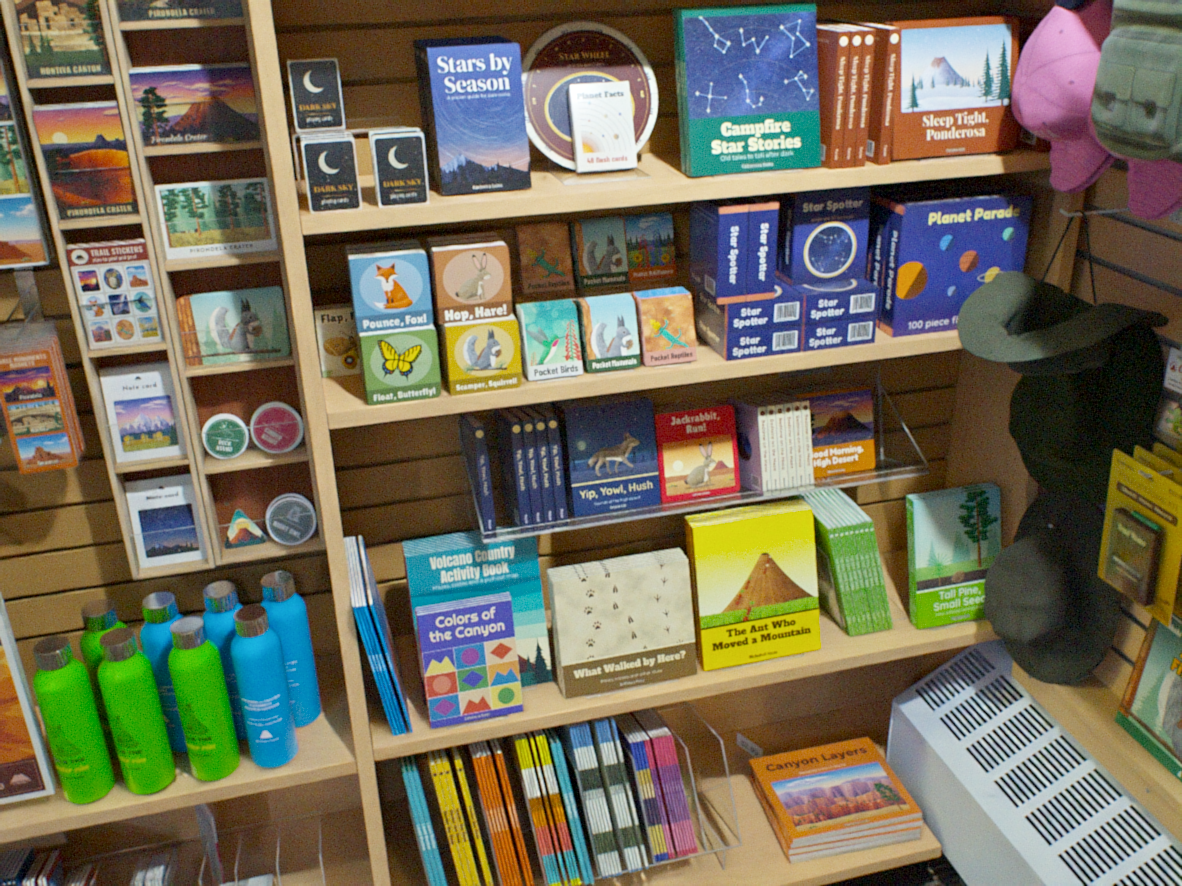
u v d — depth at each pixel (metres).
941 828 2.052
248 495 1.800
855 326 1.750
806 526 1.907
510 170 1.548
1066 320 1.685
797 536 1.905
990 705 2.038
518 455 1.760
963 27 1.641
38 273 1.620
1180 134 1.113
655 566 1.847
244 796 2.080
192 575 1.872
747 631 1.908
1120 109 1.173
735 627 1.902
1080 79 1.504
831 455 1.978
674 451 1.887
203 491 1.714
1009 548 1.853
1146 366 1.675
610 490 1.863
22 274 1.612
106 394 1.653
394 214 1.486
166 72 1.468
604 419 1.843
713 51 1.569
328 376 1.697
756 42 1.582
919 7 1.808
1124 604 1.829
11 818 1.652
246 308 1.658
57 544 1.789
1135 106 1.155
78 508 1.774
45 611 1.829
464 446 1.875
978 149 1.693
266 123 1.397
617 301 1.679
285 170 1.425
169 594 1.705
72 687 1.595
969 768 1.965
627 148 1.638
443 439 1.892
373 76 1.632
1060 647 1.880
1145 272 1.684
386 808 2.155
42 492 1.749
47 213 1.603
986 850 1.909
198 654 1.627
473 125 1.525
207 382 1.709
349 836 2.091
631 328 1.684
